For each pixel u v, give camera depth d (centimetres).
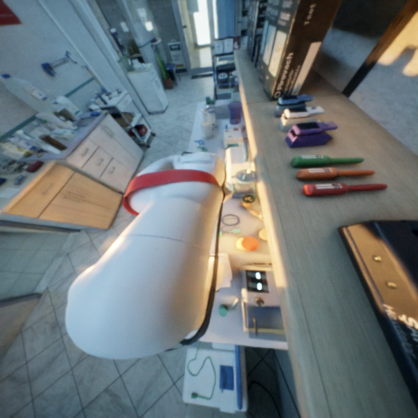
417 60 20.4
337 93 32.1
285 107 26.9
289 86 30.4
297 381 10.6
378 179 18.2
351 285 12.4
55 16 186.4
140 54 326.7
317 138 21.4
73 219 125.0
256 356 96.5
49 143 111.9
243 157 59.5
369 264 11.1
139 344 5.3
